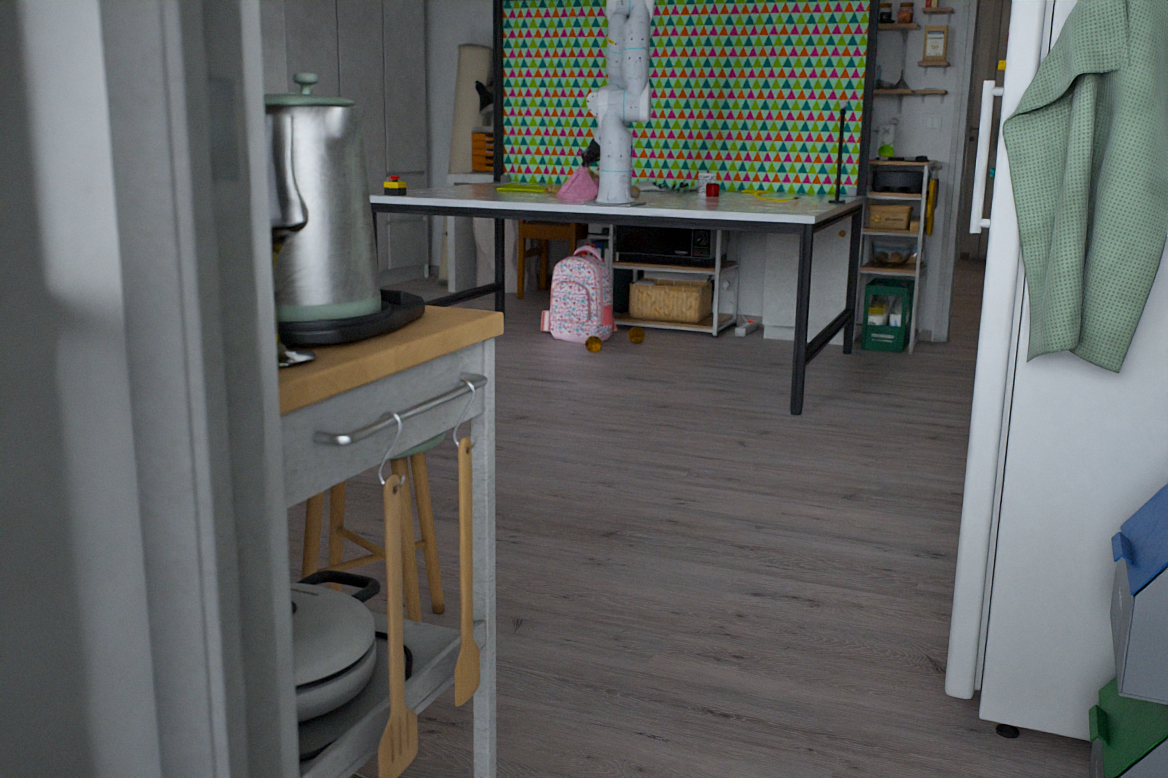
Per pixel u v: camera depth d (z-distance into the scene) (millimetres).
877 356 5243
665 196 4869
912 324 5275
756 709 2064
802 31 5121
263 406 813
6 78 588
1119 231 1623
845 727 2007
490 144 7016
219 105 668
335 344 1052
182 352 666
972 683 1957
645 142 5505
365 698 1186
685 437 3840
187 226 645
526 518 3033
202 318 658
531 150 5728
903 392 4542
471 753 1905
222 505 692
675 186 5280
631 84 4202
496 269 5862
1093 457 1800
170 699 731
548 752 1912
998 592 1903
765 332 5628
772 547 2855
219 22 663
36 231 615
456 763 1875
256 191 782
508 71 5691
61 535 653
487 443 1259
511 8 5615
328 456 980
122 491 694
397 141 7088
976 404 1854
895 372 4909
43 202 618
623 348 5329
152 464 694
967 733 1994
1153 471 1770
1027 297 1787
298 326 1028
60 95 621
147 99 637
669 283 5985
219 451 684
